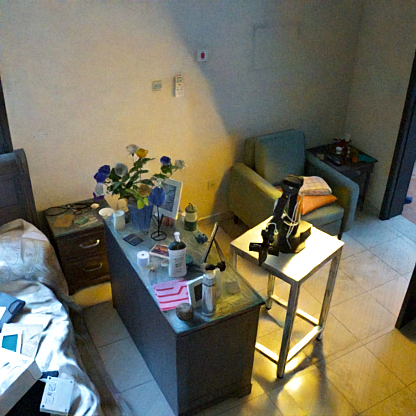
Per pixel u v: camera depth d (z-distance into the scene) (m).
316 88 4.294
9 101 3.088
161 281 2.583
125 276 2.906
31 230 3.156
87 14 3.063
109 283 3.710
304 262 2.663
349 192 3.866
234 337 2.513
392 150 4.217
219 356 2.532
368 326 3.346
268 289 3.401
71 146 3.455
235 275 2.636
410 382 2.918
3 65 2.962
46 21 2.961
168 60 3.496
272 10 3.699
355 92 4.454
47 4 2.914
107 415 2.701
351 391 2.870
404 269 3.896
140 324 2.860
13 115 3.145
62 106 3.281
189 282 2.353
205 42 3.565
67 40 3.082
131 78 3.427
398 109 4.043
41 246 3.088
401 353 3.127
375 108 4.279
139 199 2.791
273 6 3.686
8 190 3.197
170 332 2.344
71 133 3.407
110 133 3.555
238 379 2.732
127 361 3.060
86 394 2.248
